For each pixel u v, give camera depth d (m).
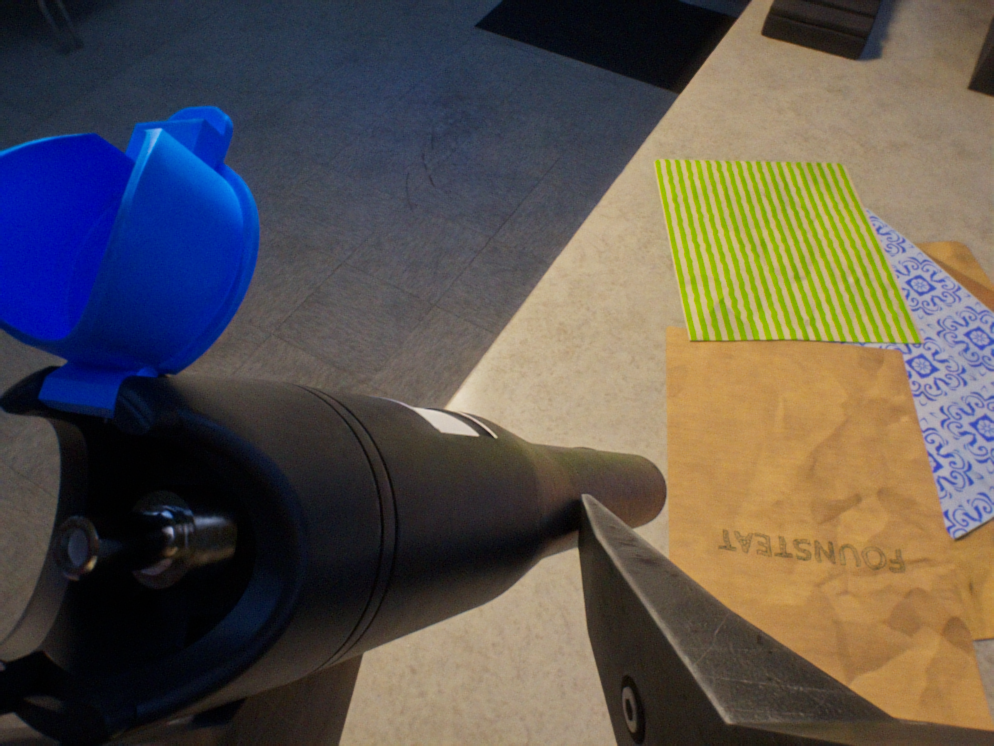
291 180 2.275
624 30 2.815
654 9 2.915
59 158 0.051
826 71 0.871
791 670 0.077
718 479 0.549
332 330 1.933
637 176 0.752
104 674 0.051
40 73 2.571
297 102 2.509
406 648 0.474
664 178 0.748
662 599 0.090
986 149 0.791
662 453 0.562
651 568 0.098
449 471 0.074
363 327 1.941
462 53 2.707
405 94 2.552
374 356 1.887
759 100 0.834
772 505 0.537
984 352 0.623
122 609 0.060
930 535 0.524
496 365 0.607
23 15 2.786
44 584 0.058
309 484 0.053
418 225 2.172
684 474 0.550
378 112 2.487
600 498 0.136
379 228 2.161
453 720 0.449
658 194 0.736
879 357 0.615
